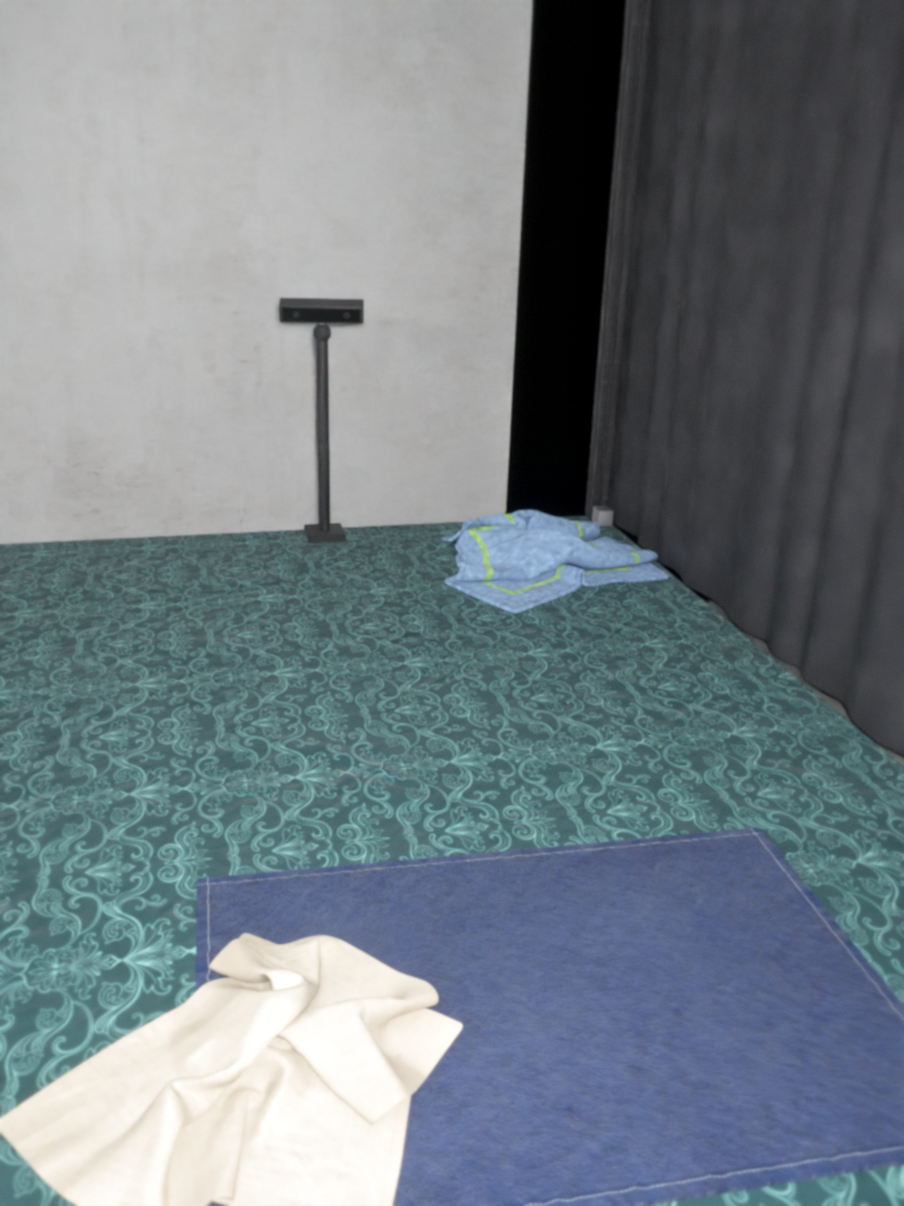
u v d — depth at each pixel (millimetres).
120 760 1093
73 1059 734
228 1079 692
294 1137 675
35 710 1184
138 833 977
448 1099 707
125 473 2319
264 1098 697
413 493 2512
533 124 2233
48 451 2260
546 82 2149
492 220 2329
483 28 2183
